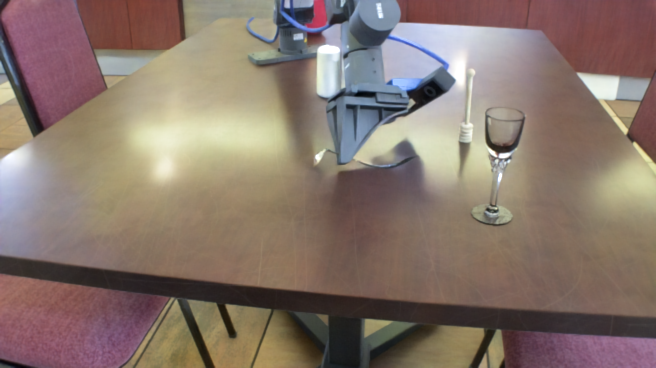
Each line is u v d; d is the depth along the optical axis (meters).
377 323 1.602
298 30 1.241
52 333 0.874
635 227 0.633
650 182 0.735
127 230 0.631
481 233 0.626
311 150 0.825
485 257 0.585
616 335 0.509
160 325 1.585
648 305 0.509
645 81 3.277
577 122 0.930
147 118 0.944
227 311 1.514
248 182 0.736
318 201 0.692
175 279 0.555
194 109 0.980
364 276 0.558
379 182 0.736
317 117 0.942
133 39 3.576
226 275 0.558
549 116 0.954
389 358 1.478
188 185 0.728
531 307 0.512
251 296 0.550
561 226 0.638
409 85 0.818
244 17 3.435
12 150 2.680
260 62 1.226
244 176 0.751
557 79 1.148
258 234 0.626
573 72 1.197
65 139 0.867
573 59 3.245
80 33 1.542
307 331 1.512
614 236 0.617
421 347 1.513
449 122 0.924
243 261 0.580
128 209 0.673
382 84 0.786
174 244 0.607
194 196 0.702
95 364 0.856
